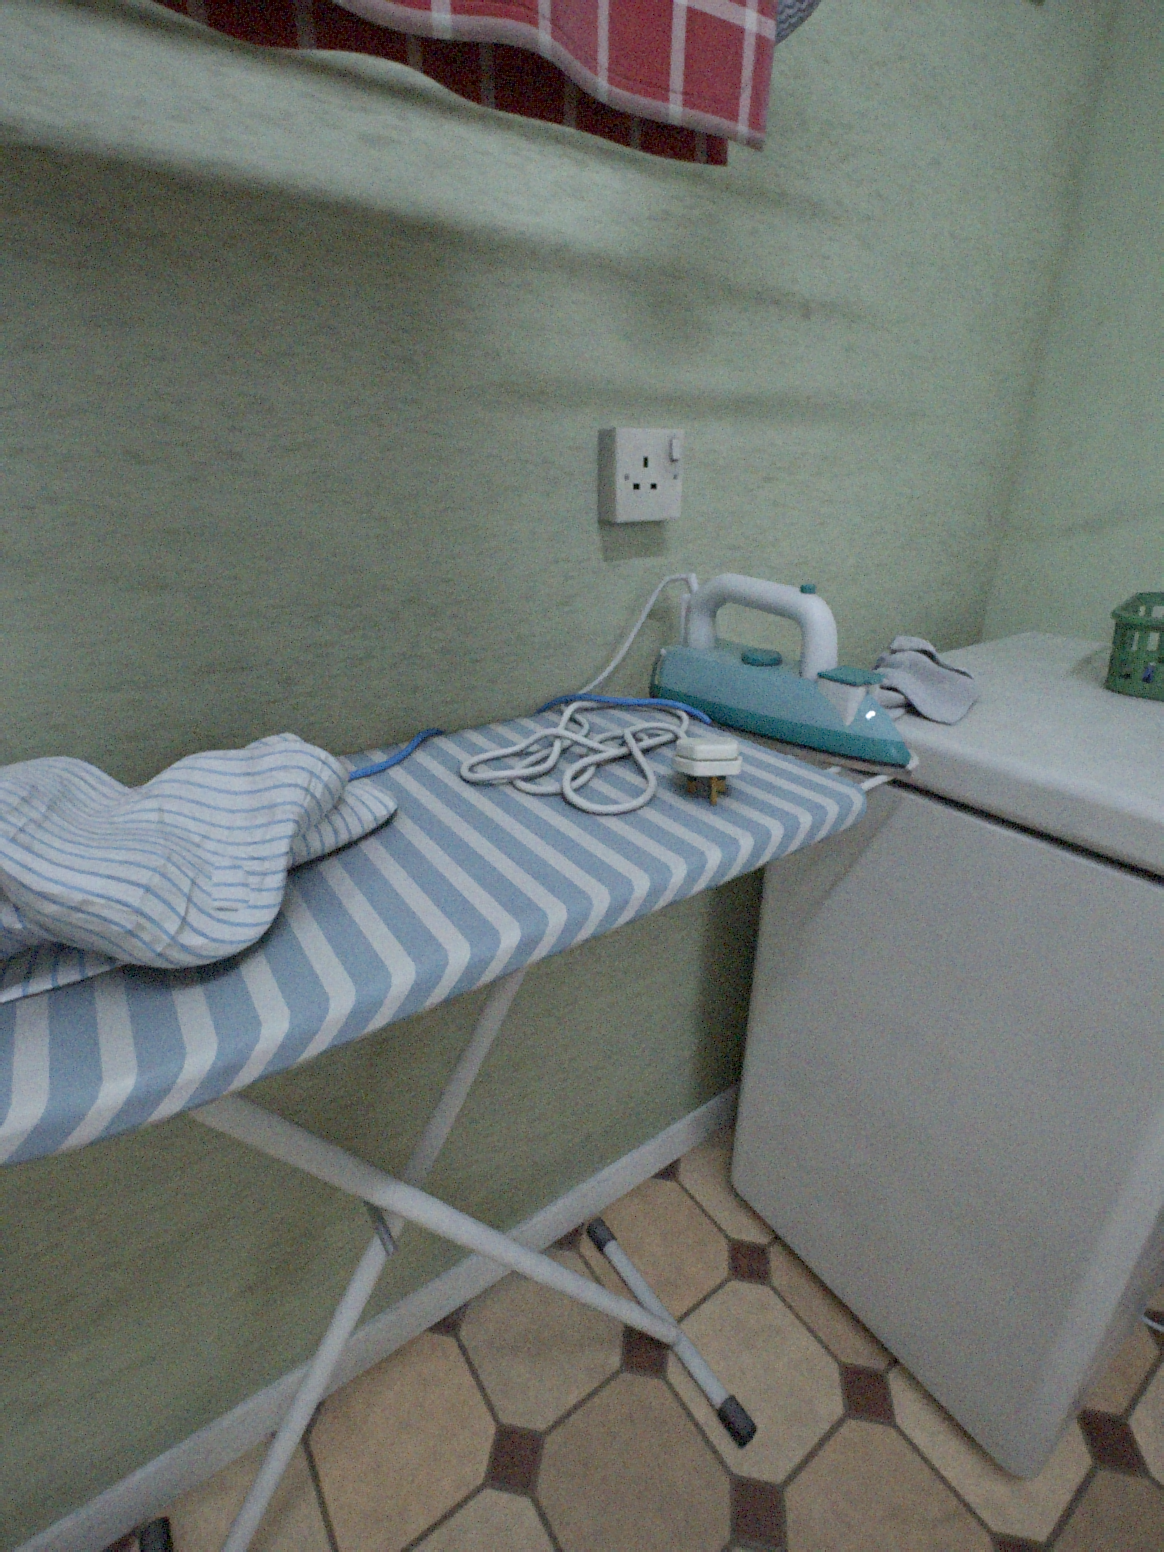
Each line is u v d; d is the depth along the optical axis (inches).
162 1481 31.38
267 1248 31.02
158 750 22.31
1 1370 25.85
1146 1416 34.95
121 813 14.26
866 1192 34.88
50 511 18.98
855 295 32.92
